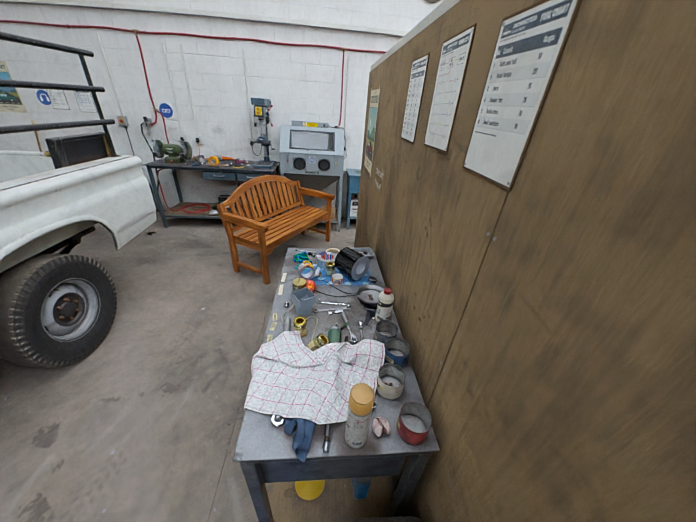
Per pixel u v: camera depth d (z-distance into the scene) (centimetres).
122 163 210.5
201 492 132.4
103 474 135.1
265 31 339.6
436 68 90.5
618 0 33.3
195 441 152.3
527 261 48.8
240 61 353.6
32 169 228.0
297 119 394.5
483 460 60.4
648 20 30.1
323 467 90.7
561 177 41.9
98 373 184.1
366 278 157.1
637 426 30.8
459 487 70.3
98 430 152.8
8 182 144.3
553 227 43.3
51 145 172.0
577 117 39.2
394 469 95.8
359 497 119.0
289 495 119.7
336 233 419.6
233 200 282.5
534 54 47.0
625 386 32.2
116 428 154.7
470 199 68.4
